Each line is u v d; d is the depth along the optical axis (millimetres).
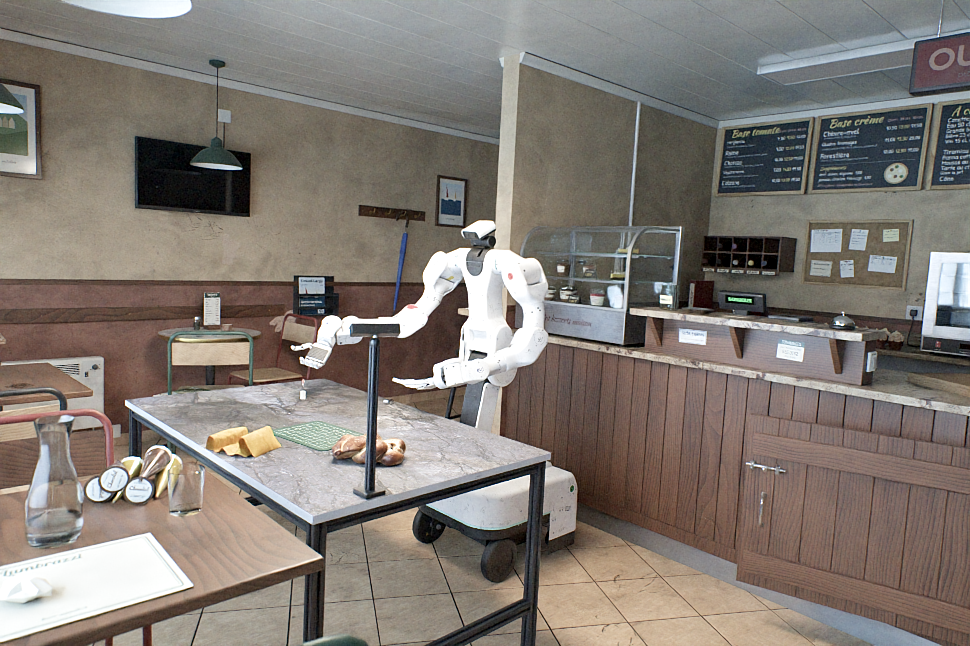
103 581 1134
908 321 4135
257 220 4710
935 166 3976
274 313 4851
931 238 4043
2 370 2797
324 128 4991
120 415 4232
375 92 4598
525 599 2172
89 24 3460
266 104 4671
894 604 2209
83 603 1064
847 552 2286
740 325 2651
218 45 3693
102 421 1910
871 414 2395
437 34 3303
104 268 4087
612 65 3681
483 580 2728
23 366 2899
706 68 3656
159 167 4169
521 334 2622
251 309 4729
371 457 1681
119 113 4059
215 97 4431
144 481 1476
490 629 2032
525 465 2053
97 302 4078
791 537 2374
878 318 4254
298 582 2641
